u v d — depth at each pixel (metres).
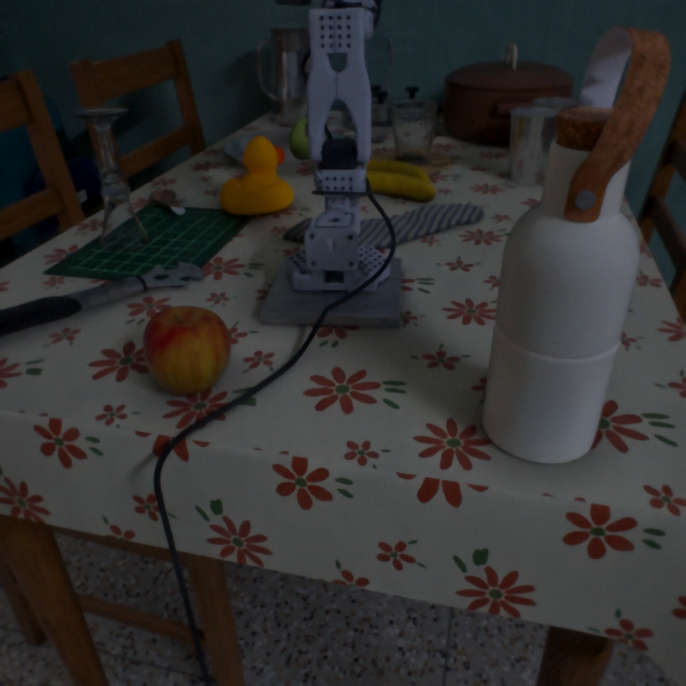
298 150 1.030
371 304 0.583
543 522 0.390
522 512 0.390
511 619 1.127
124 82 1.139
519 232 0.357
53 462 0.480
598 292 0.338
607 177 0.317
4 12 1.564
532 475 0.401
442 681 1.032
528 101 1.083
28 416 0.470
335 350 0.539
